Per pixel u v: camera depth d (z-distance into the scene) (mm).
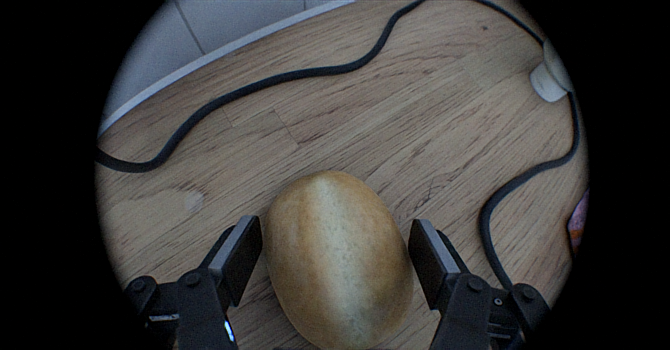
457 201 156
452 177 161
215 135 154
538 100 195
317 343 94
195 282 63
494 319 63
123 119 151
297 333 124
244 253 90
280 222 101
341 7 203
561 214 162
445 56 197
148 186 139
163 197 138
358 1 208
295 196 107
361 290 91
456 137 172
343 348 90
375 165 159
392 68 185
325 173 121
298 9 184
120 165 103
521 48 217
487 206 151
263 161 152
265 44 181
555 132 186
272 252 99
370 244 93
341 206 102
